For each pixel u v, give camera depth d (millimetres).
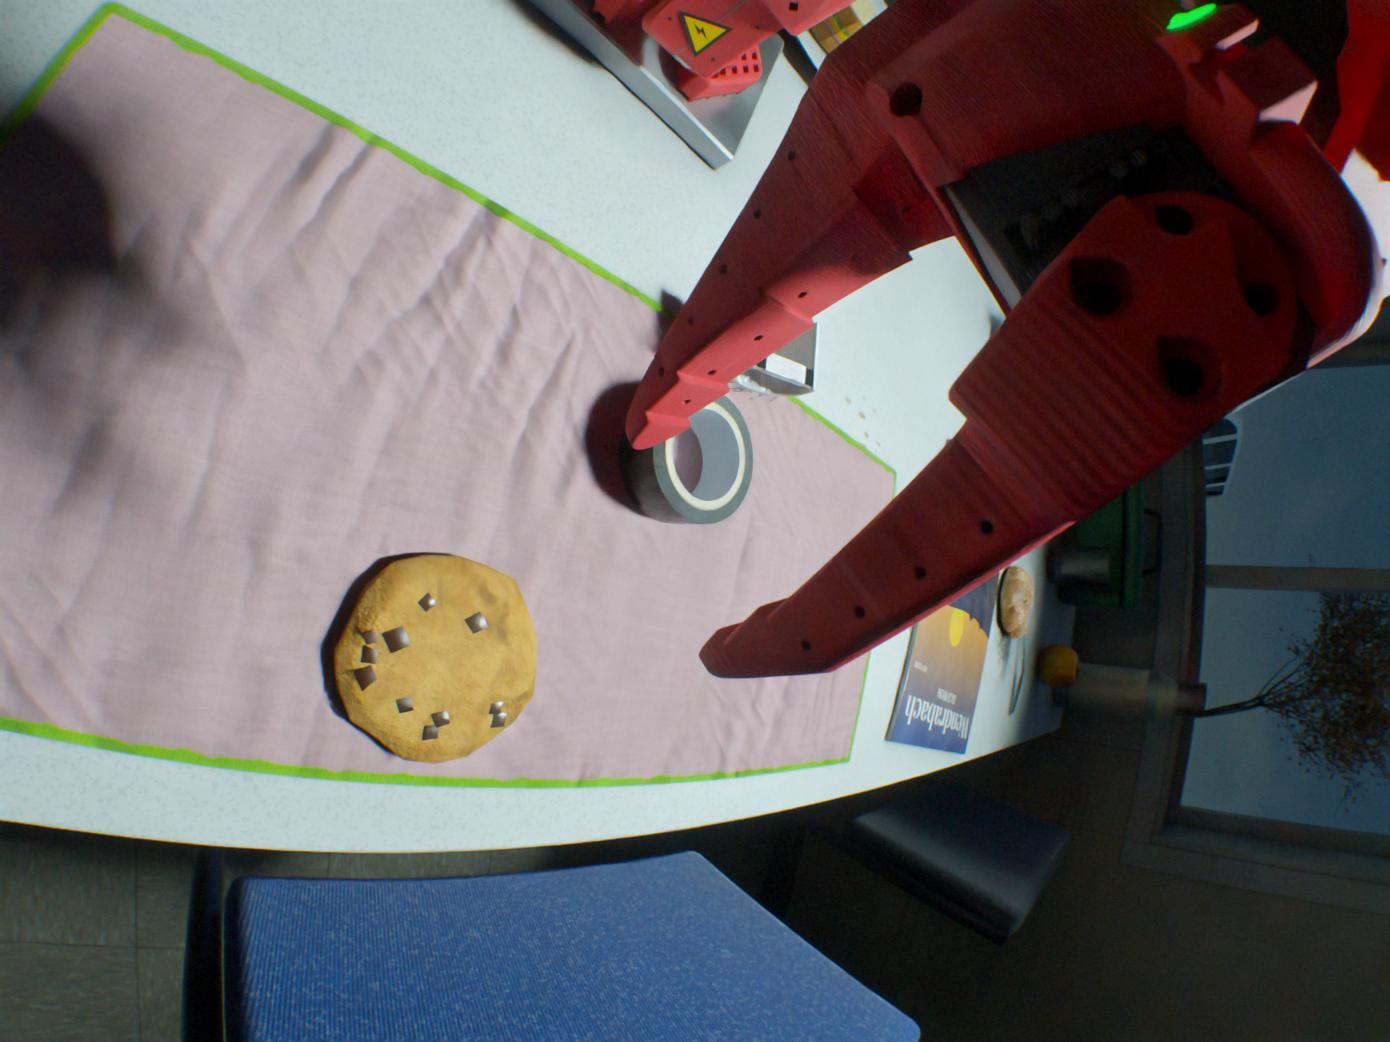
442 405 171
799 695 312
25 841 359
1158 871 801
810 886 1351
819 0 149
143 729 102
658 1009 270
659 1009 270
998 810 857
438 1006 213
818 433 324
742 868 1377
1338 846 634
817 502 323
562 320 203
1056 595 874
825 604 72
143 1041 400
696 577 254
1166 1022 657
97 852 427
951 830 736
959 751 509
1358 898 506
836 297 84
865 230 69
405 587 153
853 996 323
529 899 339
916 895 593
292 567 137
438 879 320
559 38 193
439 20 155
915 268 440
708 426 243
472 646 167
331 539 146
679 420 100
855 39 56
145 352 104
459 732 163
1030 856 677
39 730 81
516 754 188
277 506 134
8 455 78
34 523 84
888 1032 286
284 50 118
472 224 175
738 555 274
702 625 257
